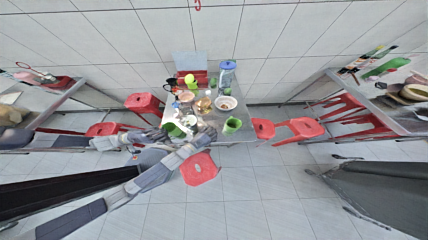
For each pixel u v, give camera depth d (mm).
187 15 512
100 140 310
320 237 784
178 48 668
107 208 315
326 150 1155
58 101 709
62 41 606
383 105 612
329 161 1089
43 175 1074
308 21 552
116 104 1348
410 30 611
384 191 574
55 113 1549
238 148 1191
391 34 629
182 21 534
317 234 793
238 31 587
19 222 871
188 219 858
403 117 560
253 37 620
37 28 542
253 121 901
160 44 641
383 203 604
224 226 830
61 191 413
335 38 641
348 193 762
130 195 339
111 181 608
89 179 519
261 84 1051
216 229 821
